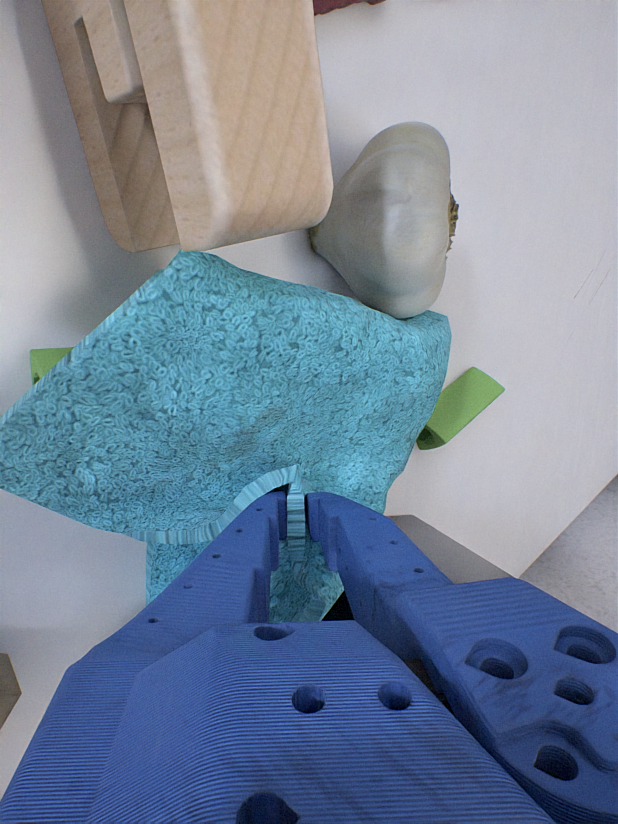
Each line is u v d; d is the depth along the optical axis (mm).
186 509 126
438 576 88
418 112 167
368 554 96
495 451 248
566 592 310
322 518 117
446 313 200
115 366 98
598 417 321
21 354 110
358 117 152
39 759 52
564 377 278
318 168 87
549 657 53
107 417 104
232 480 131
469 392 207
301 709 51
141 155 103
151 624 76
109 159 99
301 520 121
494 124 193
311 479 148
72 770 51
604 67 233
